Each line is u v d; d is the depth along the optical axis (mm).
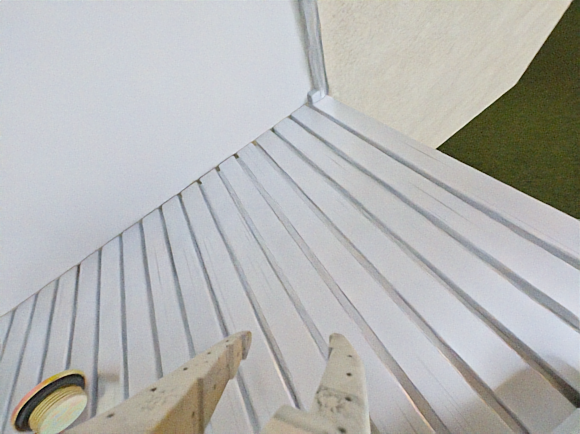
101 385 236
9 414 254
